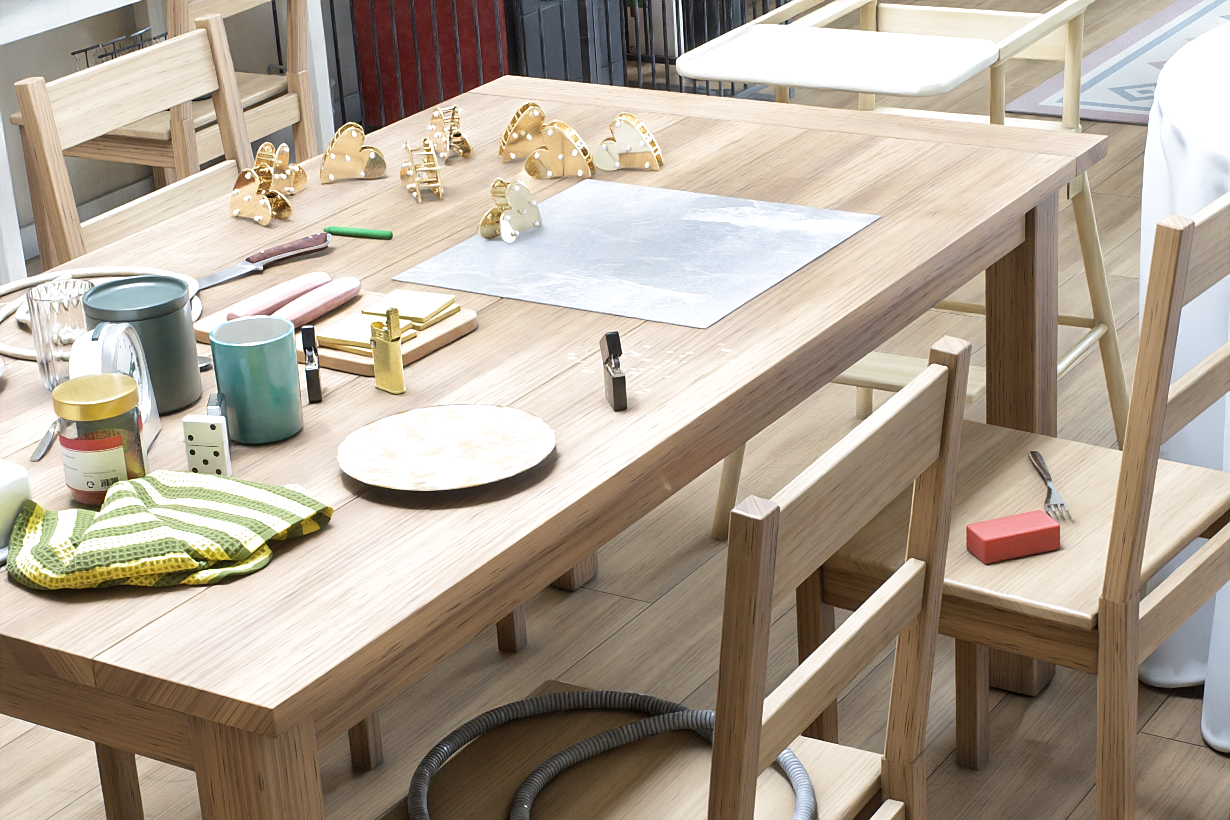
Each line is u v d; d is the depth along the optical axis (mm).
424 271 2711
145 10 5403
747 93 5956
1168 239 2305
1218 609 3076
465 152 3115
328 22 6054
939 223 2762
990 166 2951
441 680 3426
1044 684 3292
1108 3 6872
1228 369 2534
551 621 3572
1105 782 2562
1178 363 3087
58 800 3188
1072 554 2625
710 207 2863
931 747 3176
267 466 2232
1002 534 2611
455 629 2106
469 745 2326
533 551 2076
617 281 2641
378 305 2530
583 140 3165
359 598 1969
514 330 2524
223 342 2245
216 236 2881
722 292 2588
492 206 2924
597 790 2236
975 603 2592
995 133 3079
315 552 2055
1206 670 3225
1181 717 3209
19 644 1943
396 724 3318
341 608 1955
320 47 5207
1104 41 6484
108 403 2131
